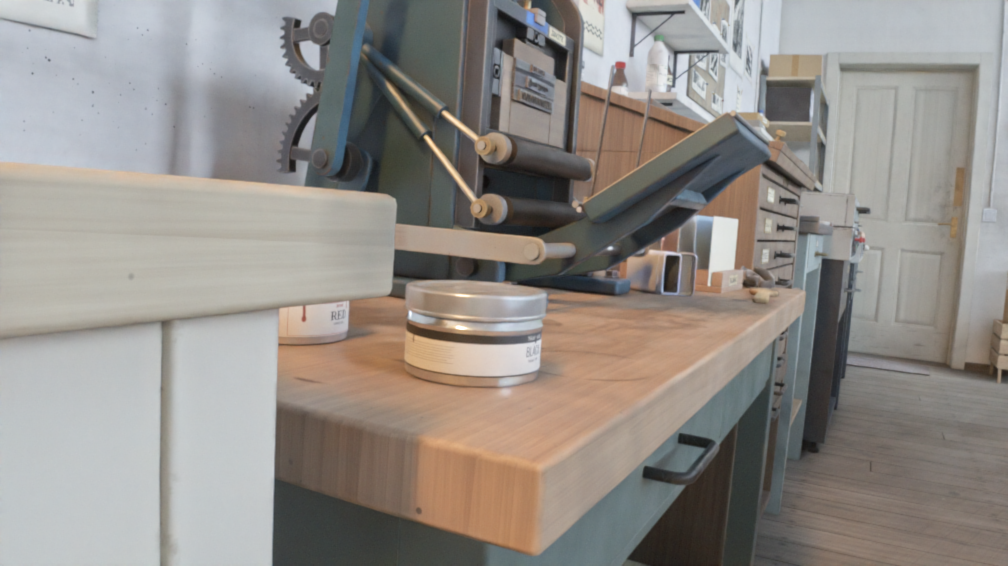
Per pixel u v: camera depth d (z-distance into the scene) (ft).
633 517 1.827
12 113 2.413
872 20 17.082
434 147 2.522
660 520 4.741
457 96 2.525
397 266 2.662
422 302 1.342
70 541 0.706
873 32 17.085
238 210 0.702
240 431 0.881
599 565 1.617
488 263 2.491
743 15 13.620
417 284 1.426
